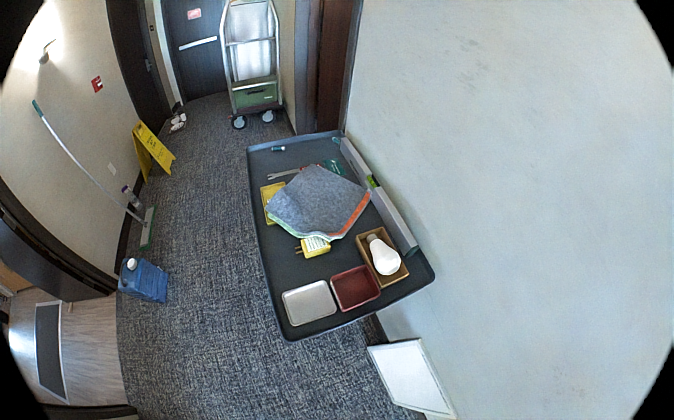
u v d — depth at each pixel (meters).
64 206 0.406
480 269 0.329
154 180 1.475
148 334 0.728
